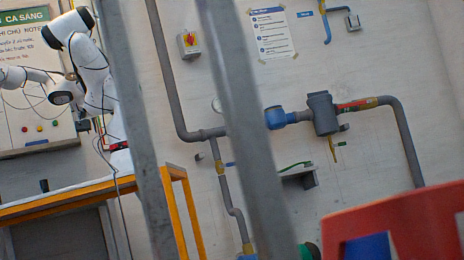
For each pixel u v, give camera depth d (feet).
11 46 14.058
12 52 14.041
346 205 15.145
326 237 4.281
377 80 15.868
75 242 13.699
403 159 15.658
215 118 14.818
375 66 15.921
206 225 14.356
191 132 14.217
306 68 15.517
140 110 4.655
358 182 15.307
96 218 13.873
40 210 11.991
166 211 4.573
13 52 14.045
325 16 15.586
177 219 10.488
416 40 16.288
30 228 13.555
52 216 13.471
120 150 11.095
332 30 15.836
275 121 14.549
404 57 16.134
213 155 14.262
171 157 14.445
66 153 13.969
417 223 3.777
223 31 3.010
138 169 4.586
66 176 13.888
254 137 2.955
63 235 13.671
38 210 11.935
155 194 4.577
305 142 15.191
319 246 14.835
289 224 2.921
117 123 11.206
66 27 11.021
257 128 2.965
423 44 16.311
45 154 13.872
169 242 4.541
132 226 14.007
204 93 14.863
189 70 14.879
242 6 15.432
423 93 16.077
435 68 16.268
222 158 14.693
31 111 13.915
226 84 2.973
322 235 4.321
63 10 14.485
